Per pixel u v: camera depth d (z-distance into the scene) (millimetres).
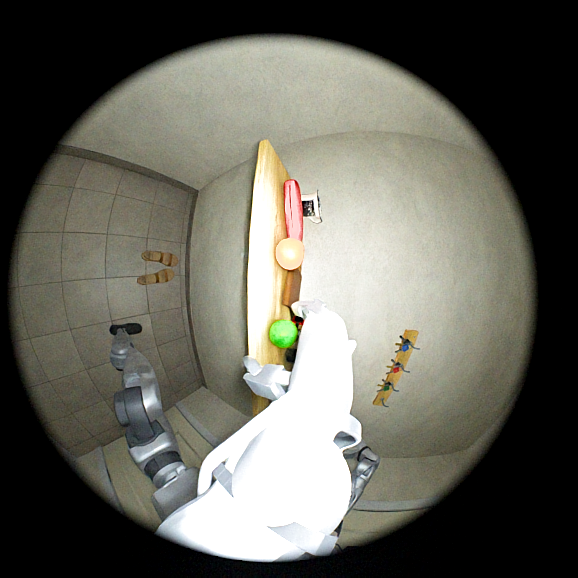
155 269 606
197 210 693
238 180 503
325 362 64
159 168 356
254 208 172
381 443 285
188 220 742
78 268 191
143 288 549
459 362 144
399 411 267
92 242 234
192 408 706
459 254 143
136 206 393
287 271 295
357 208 304
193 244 734
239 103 137
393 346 300
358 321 356
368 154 223
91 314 269
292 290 293
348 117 151
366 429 337
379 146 188
